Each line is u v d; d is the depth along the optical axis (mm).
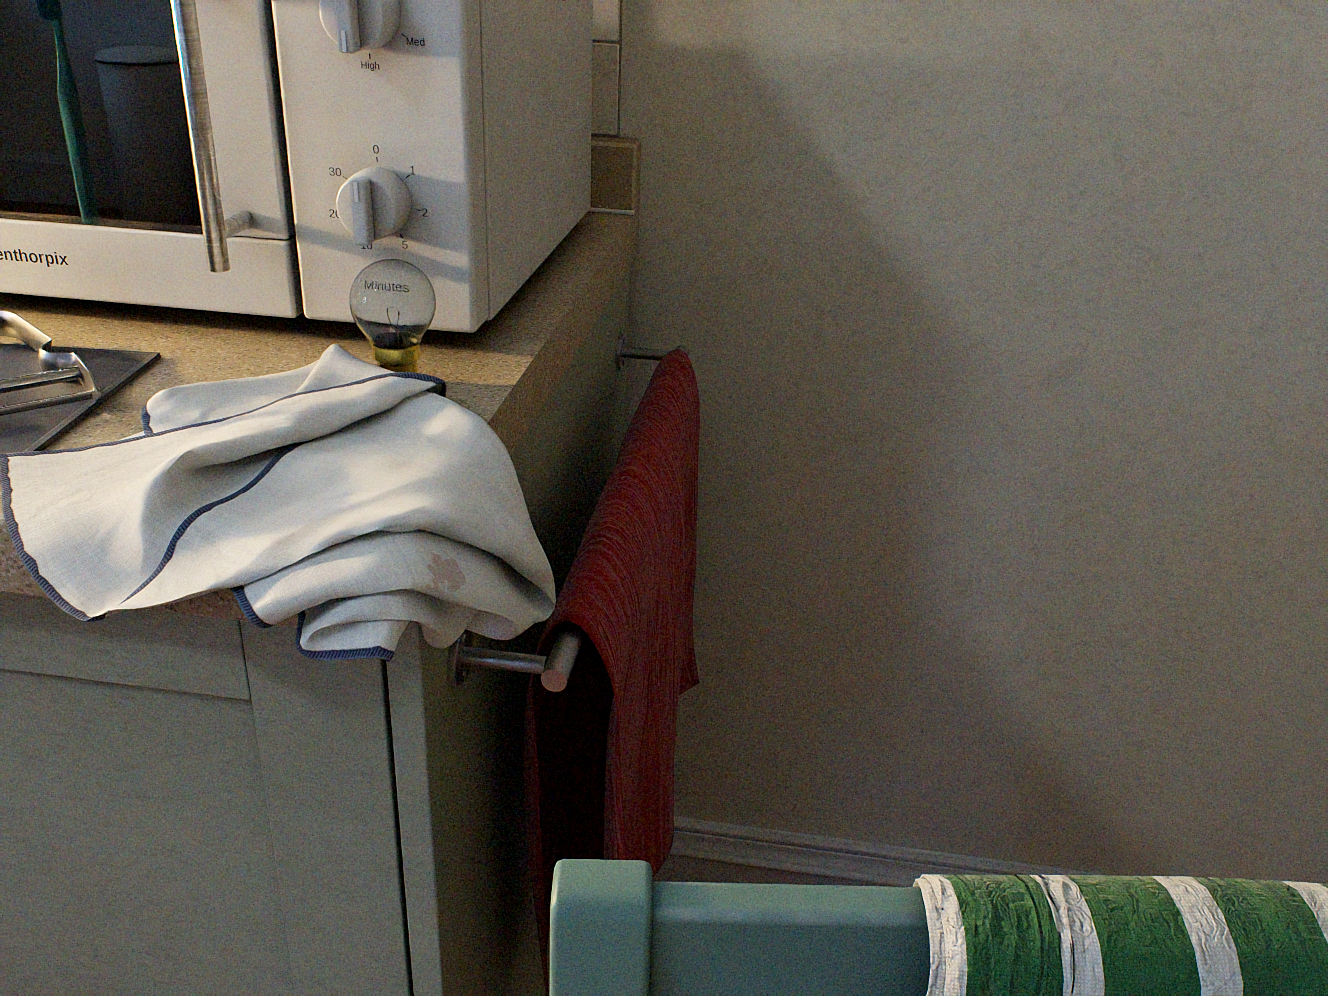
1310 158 956
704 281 1078
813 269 1058
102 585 486
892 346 1079
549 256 899
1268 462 1075
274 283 694
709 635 1251
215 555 483
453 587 494
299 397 590
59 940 697
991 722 1247
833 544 1180
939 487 1135
